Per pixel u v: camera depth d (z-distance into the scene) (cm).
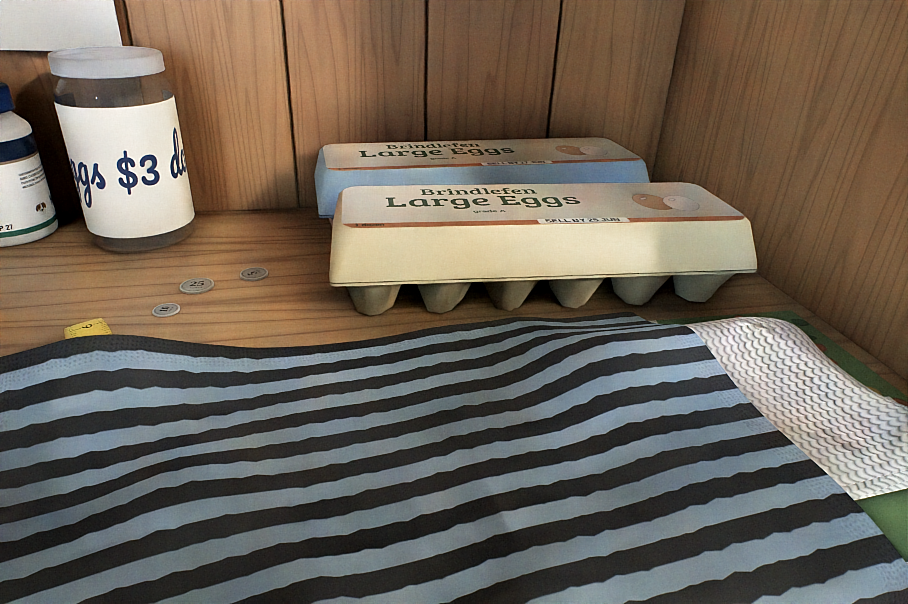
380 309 42.9
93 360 32.4
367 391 35.9
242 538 26.2
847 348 42.0
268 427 32.7
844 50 42.2
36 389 31.4
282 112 57.7
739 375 36.9
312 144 59.6
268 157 59.4
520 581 24.6
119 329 41.1
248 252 52.3
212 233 55.6
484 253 40.8
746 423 33.0
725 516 27.5
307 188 61.5
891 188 39.4
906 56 37.8
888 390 37.3
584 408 33.6
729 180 55.2
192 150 57.7
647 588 24.6
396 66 57.6
